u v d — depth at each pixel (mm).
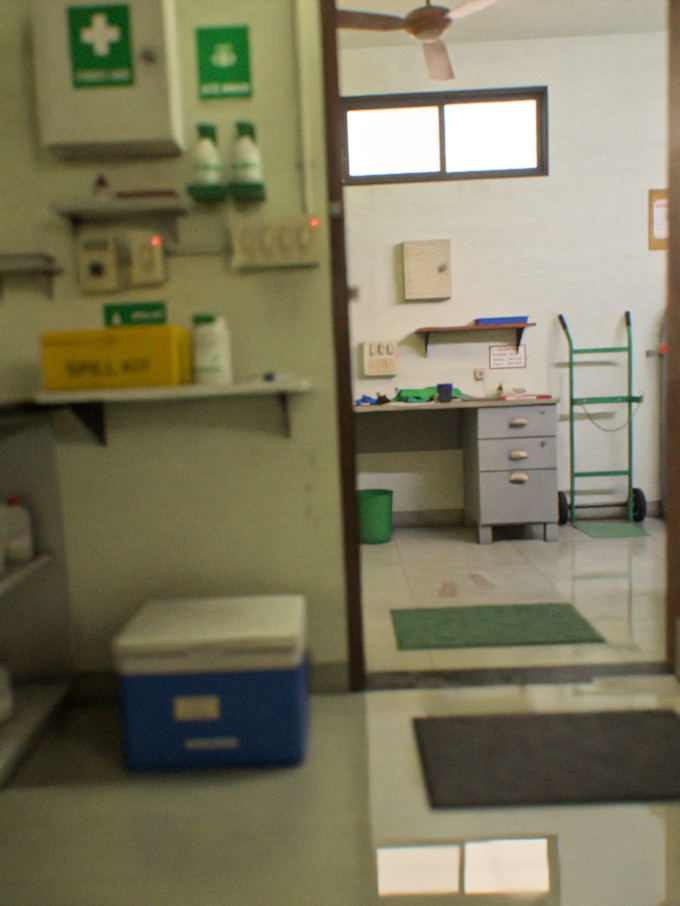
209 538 2093
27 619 2055
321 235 1999
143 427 2062
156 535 2094
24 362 2047
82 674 2130
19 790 1698
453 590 3077
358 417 4263
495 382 4268
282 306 2020
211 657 1714
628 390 4097
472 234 4180
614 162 4127
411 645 2469
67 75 1839
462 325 4236
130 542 2097
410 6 3639
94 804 1628
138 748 1741
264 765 1741
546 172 4142
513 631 2557
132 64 1834
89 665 2138
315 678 2121
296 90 1959
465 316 4230
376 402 3888
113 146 1889
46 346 1758
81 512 2090
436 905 1273
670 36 2052
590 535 3925
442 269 4090
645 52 4063
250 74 1953
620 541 3782
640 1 3698
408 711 2002
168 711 1730
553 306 4217
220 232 2002
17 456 2006
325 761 1763
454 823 1500
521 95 4131
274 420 2054
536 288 4207
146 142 1872
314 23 1941
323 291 2015
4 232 2010
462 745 1800
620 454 4302
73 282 2022
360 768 1725
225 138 1975
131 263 1995
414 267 4120
